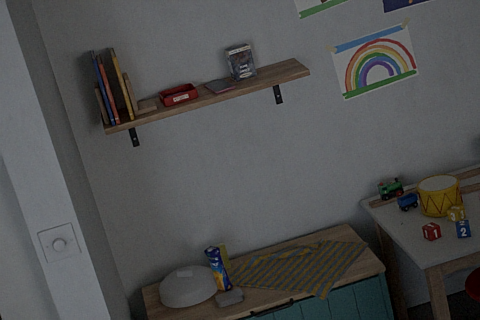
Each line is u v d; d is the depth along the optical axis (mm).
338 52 3400
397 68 3462
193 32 3279
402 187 3479
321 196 3557
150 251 3487
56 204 2293
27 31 2560
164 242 3488
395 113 3517
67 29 3192
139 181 3400
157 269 3514
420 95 3515
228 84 3213
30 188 2269
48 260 2321
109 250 3340
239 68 3245
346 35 3391
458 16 3453
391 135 3540
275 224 3554
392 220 3328
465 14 3456
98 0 3184
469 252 3002
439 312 3081
